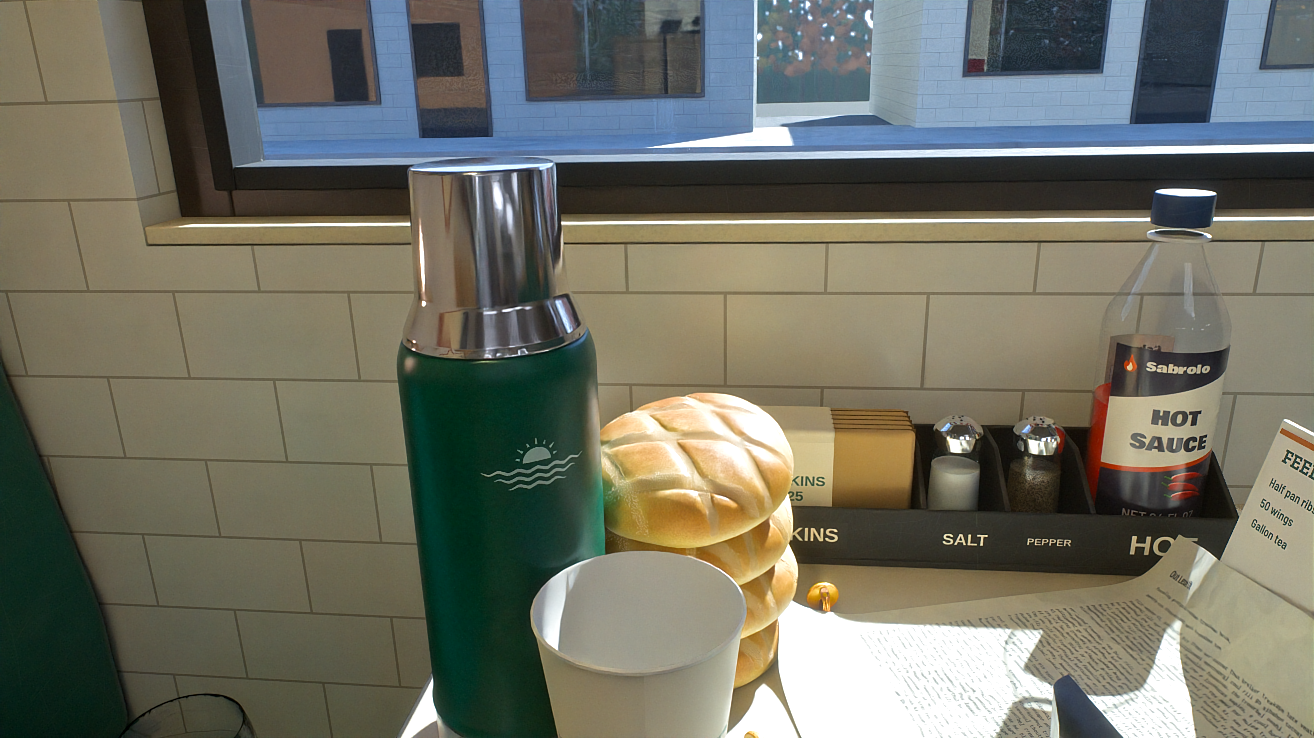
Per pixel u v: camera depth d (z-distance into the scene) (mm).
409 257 730
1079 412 707
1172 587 571
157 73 758
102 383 799
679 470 462
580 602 420
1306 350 673
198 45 744
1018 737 469
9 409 779
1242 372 683
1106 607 577
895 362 711
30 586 775
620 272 714
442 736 459
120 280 766
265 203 783
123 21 724
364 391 772
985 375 706
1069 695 320
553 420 394
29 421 820
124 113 726
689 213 740
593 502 427
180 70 755
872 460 630
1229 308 670
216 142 768
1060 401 706
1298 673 458
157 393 796
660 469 464
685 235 699
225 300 761
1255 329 672
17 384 809
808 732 476
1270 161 679
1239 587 504
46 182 746
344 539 820
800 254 694
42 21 705
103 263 763
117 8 717
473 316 380
